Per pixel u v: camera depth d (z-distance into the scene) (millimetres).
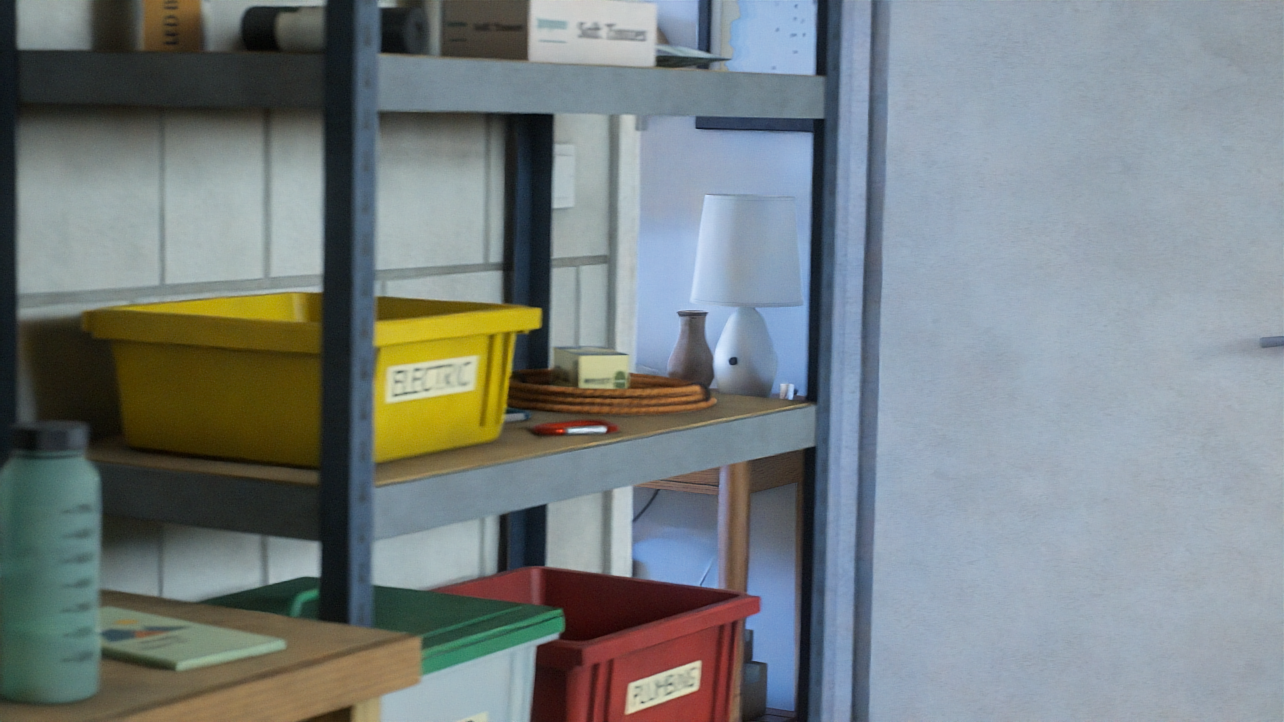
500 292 3436
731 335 4866
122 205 2801
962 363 4349
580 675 2919
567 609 3356
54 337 2726
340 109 2375
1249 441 4125
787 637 5067
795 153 4983
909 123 4363
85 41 2735
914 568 4418
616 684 2980
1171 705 4218
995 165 4295
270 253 3022
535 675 2943
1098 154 4209
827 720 4571
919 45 4344
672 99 2859
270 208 3017
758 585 5092
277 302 2881
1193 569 4184
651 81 2818
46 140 2696
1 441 2620
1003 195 4292
